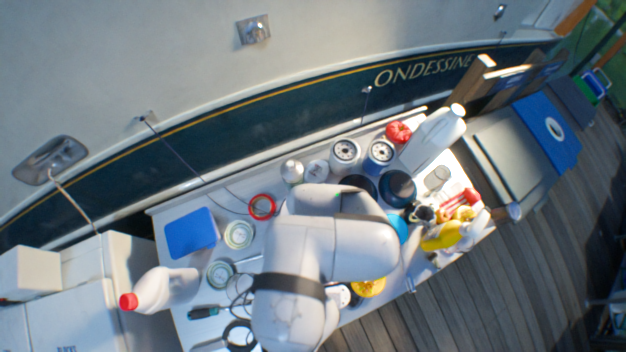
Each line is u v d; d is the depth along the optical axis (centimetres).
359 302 58.2
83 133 64.3
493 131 86.0
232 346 51.2
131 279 61.2
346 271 22.3
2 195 52.5
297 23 71.4
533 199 73.8
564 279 125.2
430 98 163.8
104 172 87.7
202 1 50.9
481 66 60.0
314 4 66.6
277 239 22.9
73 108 53.9
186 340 51.8
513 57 155.7
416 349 116.8
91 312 44.1
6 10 16.9
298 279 19.5
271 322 16.9
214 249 64.3
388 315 128.1
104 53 47.2
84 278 52.1
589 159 183.5
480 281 134.9
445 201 71.0
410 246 64.9
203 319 55.0
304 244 22.3
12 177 52.0
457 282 135.1
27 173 60.8
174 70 66.4
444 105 84.7
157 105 75.0
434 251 64.0
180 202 68.7
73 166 72.9
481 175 84.5
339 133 151.5
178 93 75.5
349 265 22.2
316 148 76.2
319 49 86.3
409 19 86.0
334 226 25.1
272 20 66.6
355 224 24.6
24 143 47.7
